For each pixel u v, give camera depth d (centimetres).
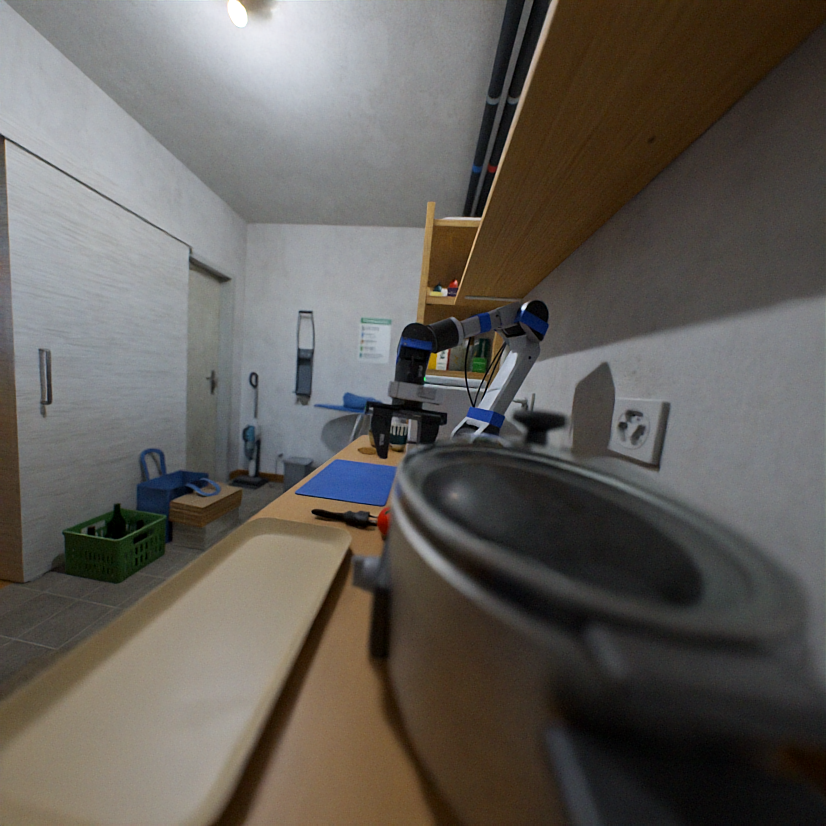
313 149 171.4
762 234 26.9
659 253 39.4
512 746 11.7
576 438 55.6
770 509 24.2
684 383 33.5
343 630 27.0
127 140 159.8
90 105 142.0
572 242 60.4
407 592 17.2
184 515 164.7
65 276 134.9
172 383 197.5
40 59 123.5
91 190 141.4
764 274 26.4
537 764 11.2
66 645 105.9
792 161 25.2
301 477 253.1
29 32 119.6
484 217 54.6
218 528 178.1
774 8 23.2
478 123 145.0
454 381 94.0
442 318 157.6
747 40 25.3
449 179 185.6
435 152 165.3
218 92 141.4
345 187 202.7
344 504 54.2
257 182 206.2
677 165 37.8
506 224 56.2
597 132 35.3
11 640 105.9
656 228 40.4
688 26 24.8
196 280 227.2
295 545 39.3
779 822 7.9
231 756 17.3
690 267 34.3
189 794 15.6
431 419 47.4
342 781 16.9
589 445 51.0
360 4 103.3
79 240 138.7
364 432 268.1
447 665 13.9
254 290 269.3
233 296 254.6
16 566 131.8
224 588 30.4
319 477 66.9
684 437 32.8
